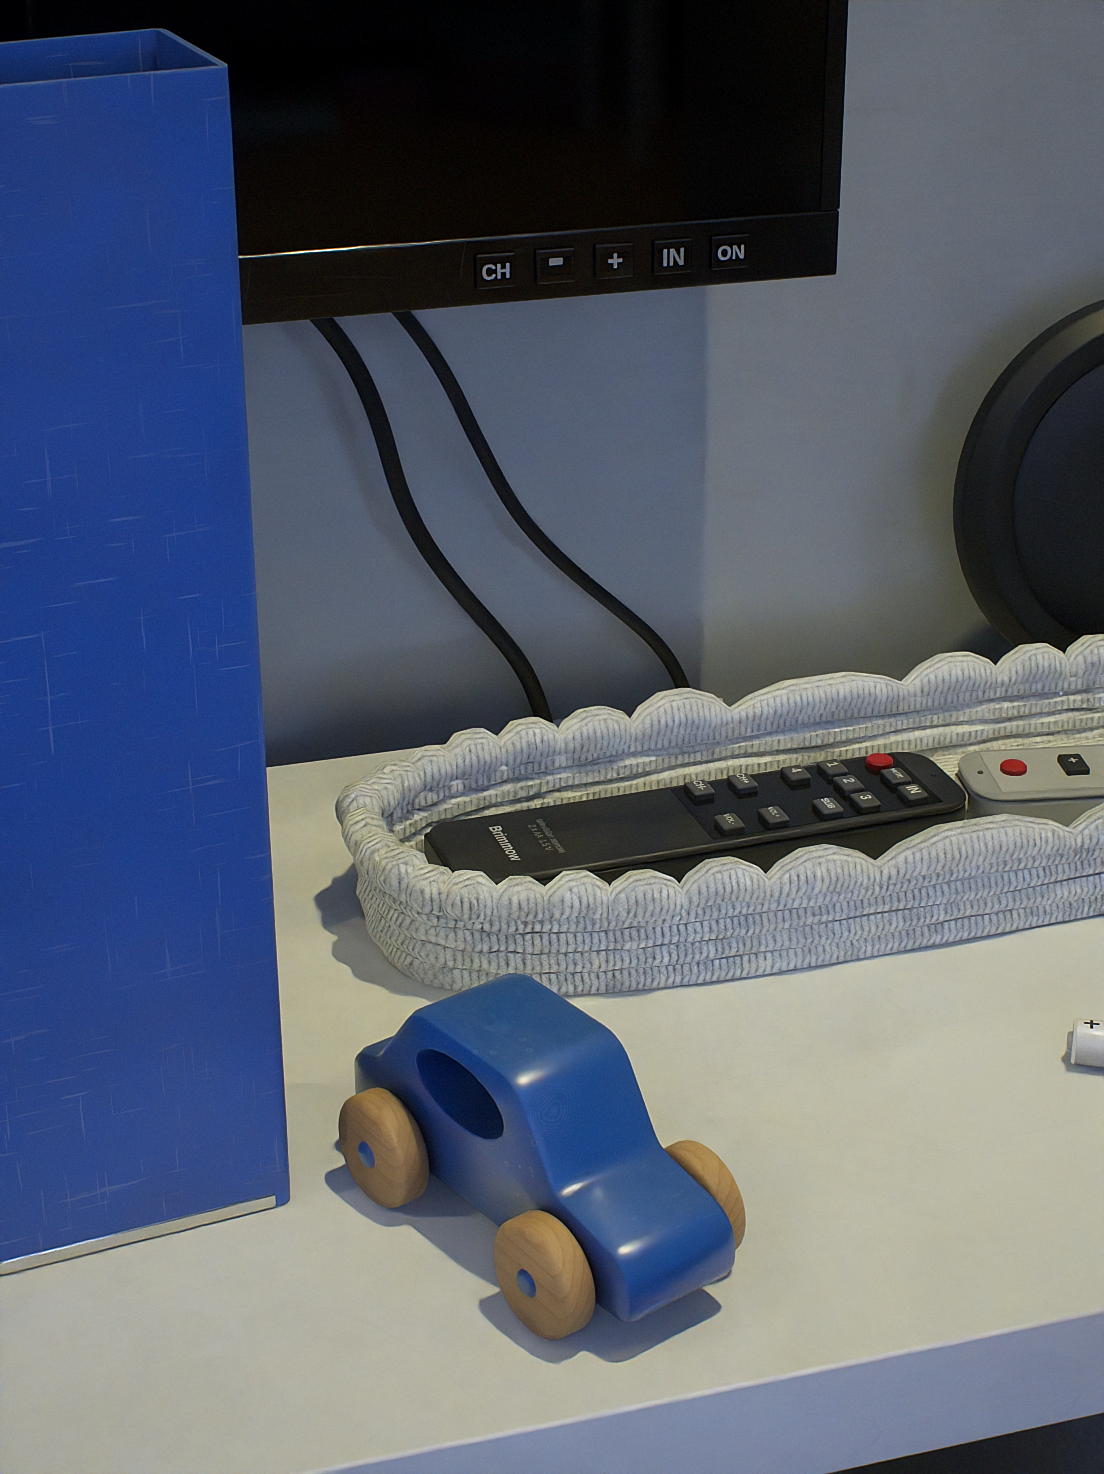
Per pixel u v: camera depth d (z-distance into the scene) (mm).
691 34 846
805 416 995
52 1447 620
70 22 786
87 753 630
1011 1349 663
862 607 1038
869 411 1002
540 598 994
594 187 858
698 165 866
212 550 622
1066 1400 677
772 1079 767
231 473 617
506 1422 628
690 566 1008
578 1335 658
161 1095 679
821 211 885
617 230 866
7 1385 640
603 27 836
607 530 990
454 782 881
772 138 869
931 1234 697
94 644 619
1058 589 976
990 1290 674
